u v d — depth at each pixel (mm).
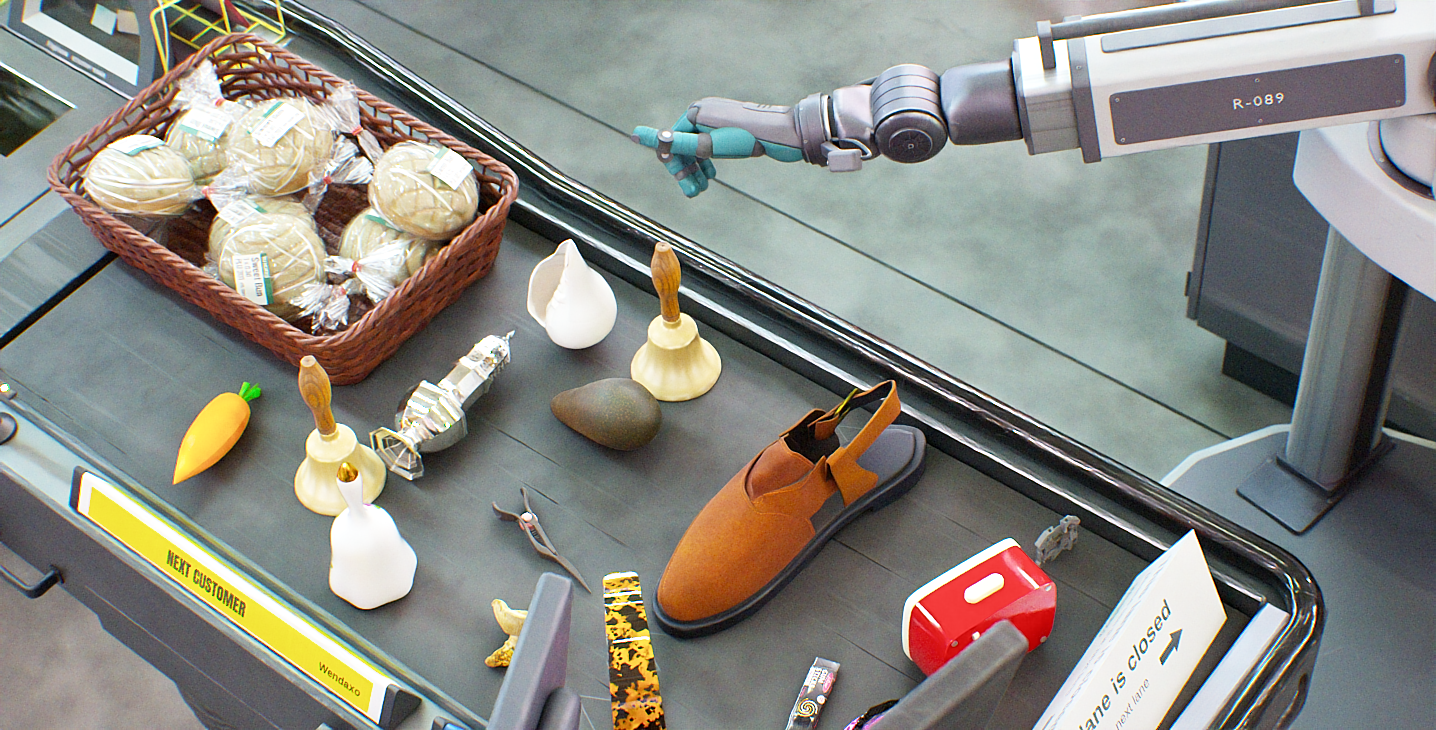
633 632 1772
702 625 1894
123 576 1984
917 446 2006
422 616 1929
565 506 2005
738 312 2158
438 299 2144
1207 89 1940
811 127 2017
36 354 2157
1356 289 2504
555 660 1395
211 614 1913
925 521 1978
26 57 2470
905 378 2069
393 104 2385
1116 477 1972
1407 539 2699
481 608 1932
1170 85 1939
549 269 2114
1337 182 2061
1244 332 3119
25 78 2446
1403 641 2598
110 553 1968
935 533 1968
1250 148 2898
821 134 2016
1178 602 1834
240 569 1957
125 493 2020
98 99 2414
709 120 2026
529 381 2108
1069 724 1728
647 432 2002
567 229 2208
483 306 2176
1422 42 1897
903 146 2007
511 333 2109
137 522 1956
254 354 2146
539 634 1367
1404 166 2005
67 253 2253
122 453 2067
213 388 2118
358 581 1914
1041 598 1832
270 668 1878
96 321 2184
